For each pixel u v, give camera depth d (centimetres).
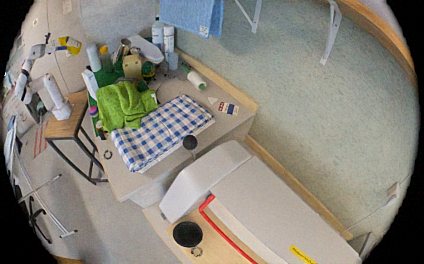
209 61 75.9
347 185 38.0
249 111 65.9
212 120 60.2
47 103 144.3
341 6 13.2
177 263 78.3
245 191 34.0
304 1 28.6
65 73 152.3
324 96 38.5
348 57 26.7
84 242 66.1
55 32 100.8
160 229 47.3
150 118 54.1
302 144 52.7
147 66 65.9
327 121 40.5
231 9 50.1
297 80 44.5
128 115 49.6
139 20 91.7
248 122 66.8
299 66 41.6
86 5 54.3
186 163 50.6
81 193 100.4
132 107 50.6
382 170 22.9
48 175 96.0
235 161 39.0
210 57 73.9
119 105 50.1
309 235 25.3
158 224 48.6
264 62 51.9
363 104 27.4
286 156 62.1
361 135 30.3
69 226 70.0
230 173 37.2
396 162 16.7
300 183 59.2
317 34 31.5
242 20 49.4
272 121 61.2
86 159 126.8
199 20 35.1
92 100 62.7
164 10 44.7
